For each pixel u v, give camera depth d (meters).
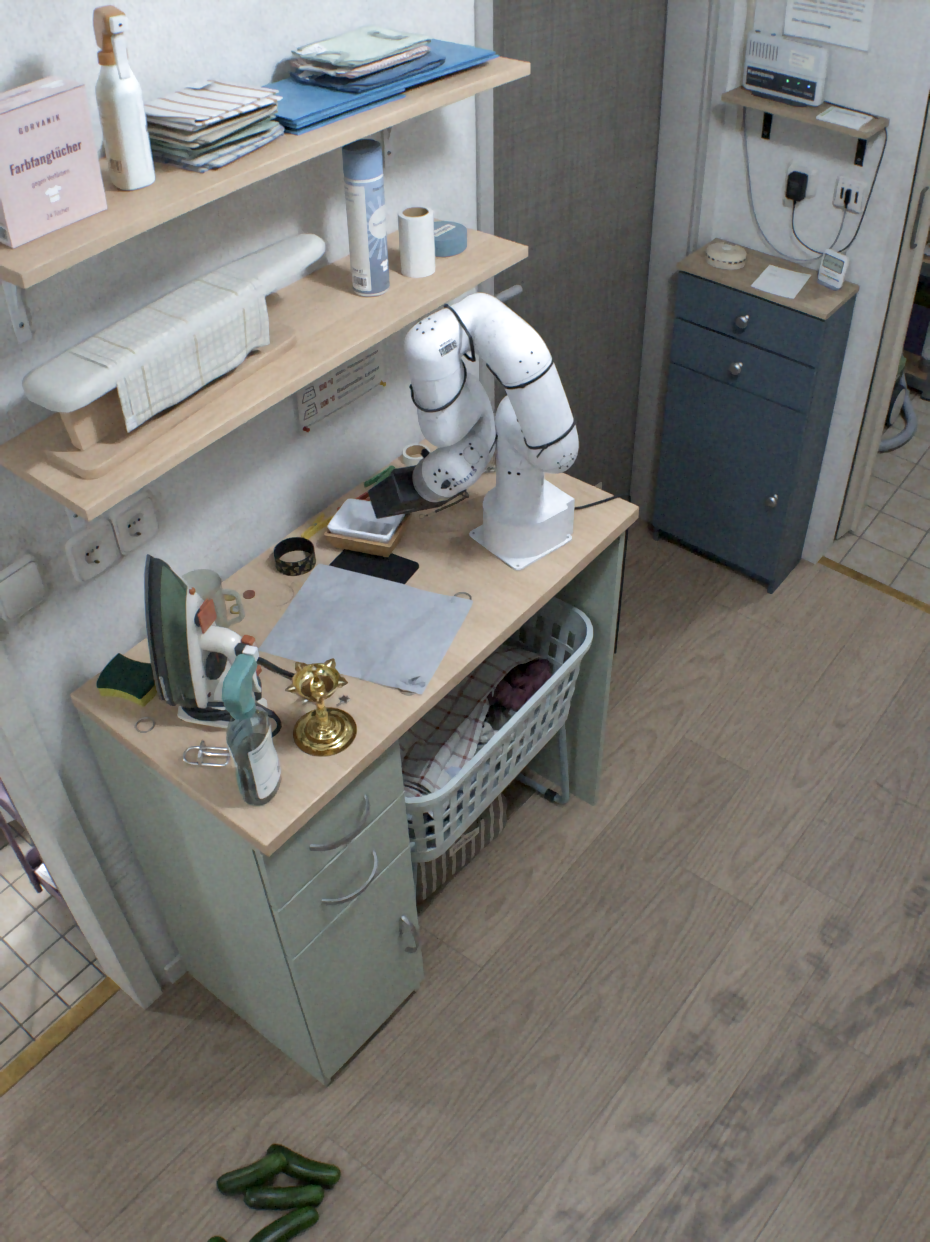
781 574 3.110
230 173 1.233
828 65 2.272
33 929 2.319
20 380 1.358
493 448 1.752
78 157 1.107
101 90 1.130
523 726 2.219
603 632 2.208
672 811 2.571
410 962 2.092
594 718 2.388
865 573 3.182
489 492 1.883
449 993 2.233
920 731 2.738
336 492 2.015
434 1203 1.906
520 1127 2.018
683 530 3.170
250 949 1.815
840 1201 1.885
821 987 2.226
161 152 1.271
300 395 1.814
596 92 2.325
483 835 2.441
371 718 1.618
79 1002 2.190
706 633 3.002
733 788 2.618
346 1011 1.951
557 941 2.323
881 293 2.638
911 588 3.135
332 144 1.325
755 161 2.600
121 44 1.082
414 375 1.577
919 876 2.420
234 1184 1.881
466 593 1.808
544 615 2.249
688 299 2.709
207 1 1.310
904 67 2.222
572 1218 1.883
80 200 1.136
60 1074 2.070
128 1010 2.186
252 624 1.761
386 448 2.080
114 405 1.341
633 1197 1.911
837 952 2.286
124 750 1.629
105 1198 1.886
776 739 2.727
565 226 2.480
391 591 1.811
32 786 1.668
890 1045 2.119
